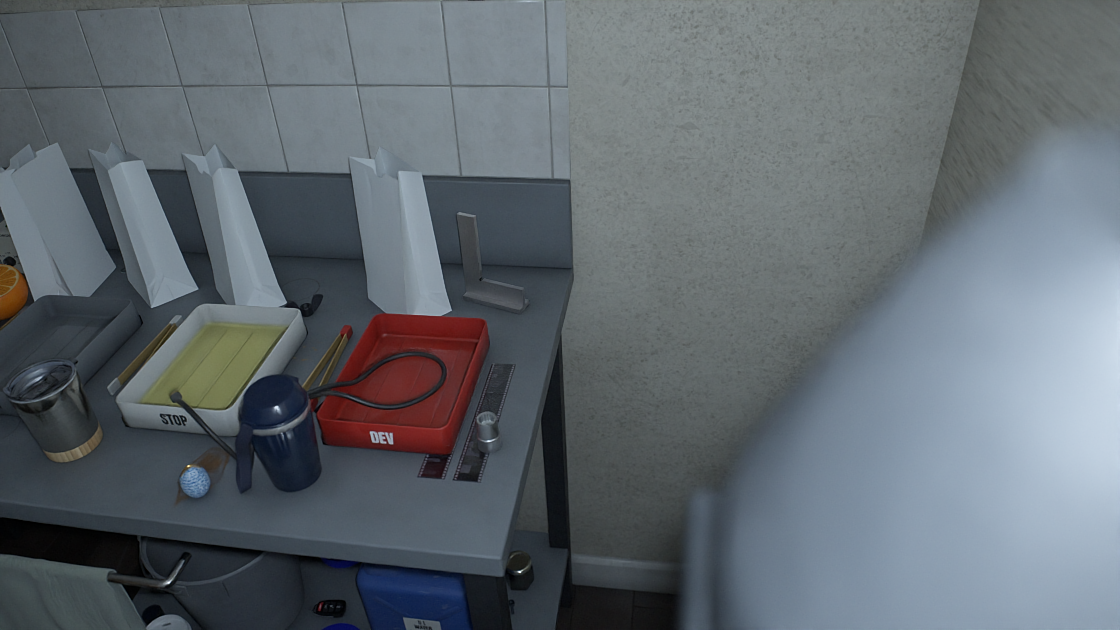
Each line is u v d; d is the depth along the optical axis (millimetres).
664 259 1307
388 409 1006
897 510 121
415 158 1256
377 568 1372
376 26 1138
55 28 1206
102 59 1228
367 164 1137
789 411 166
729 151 1181
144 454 982
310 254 1377
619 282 1347
